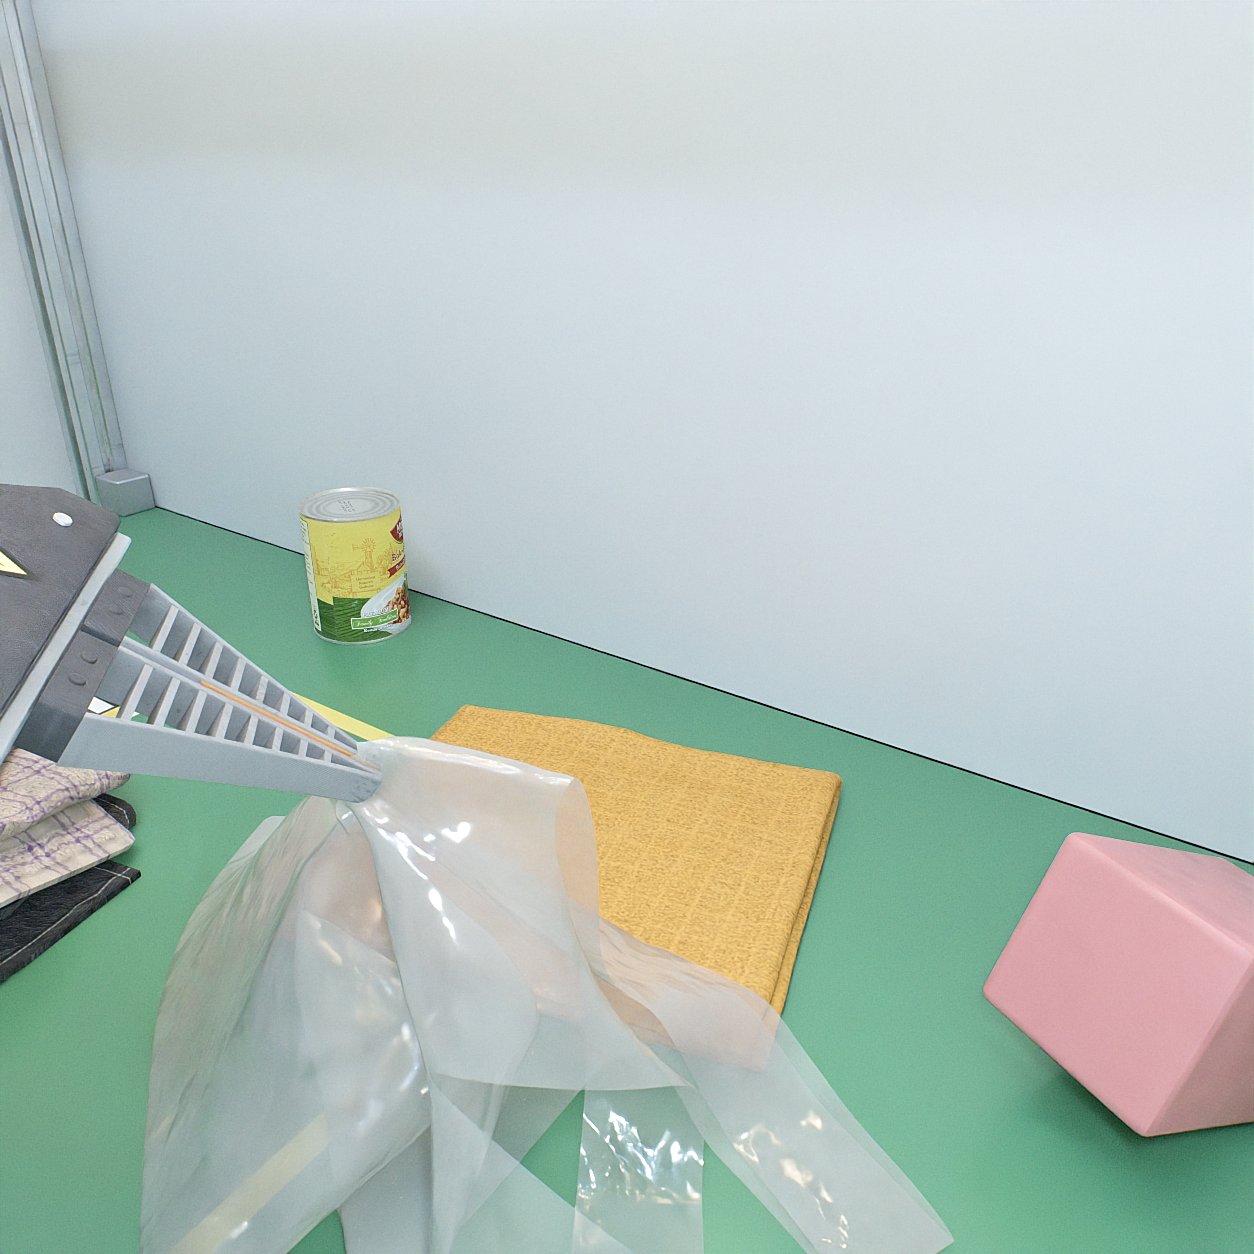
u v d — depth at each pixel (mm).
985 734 642
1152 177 489
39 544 322
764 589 696
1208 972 352
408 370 810
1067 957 392
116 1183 400
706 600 727
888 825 607
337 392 866
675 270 648
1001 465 577
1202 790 579
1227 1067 368
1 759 263
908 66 531
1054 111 502
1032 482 571
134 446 1072
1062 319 533
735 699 737
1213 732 564
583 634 806
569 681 759
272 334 886
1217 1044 354
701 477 692
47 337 1017
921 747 671
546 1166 408
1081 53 487
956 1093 440
